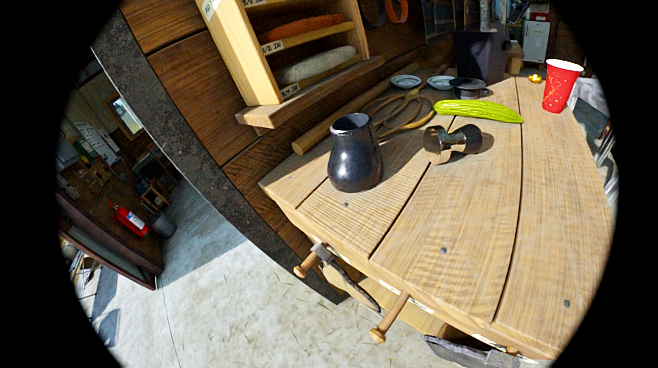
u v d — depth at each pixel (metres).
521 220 0.163
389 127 0.354
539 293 0.108
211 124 0.277
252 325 0.899
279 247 0.479
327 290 0.759
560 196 0.158
